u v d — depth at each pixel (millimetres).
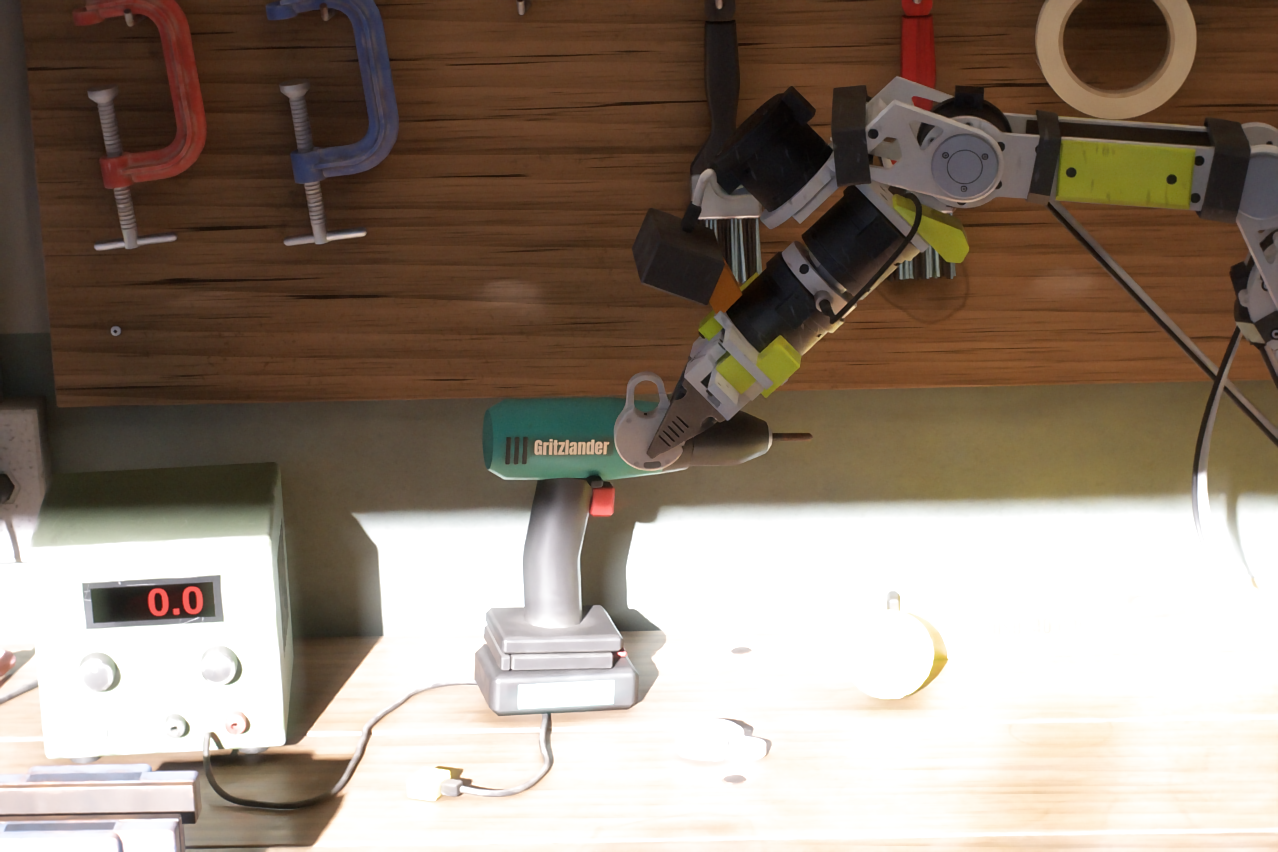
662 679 2719
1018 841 2412
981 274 2692
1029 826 2436
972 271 2691
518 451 2588
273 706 2582
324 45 2664
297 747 2619
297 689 2728
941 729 2605
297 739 2634
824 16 2640
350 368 2737
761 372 2288
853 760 2557
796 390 2727
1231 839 2402
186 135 2650
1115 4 2627
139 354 2742
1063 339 2704
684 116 2667
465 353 2729
